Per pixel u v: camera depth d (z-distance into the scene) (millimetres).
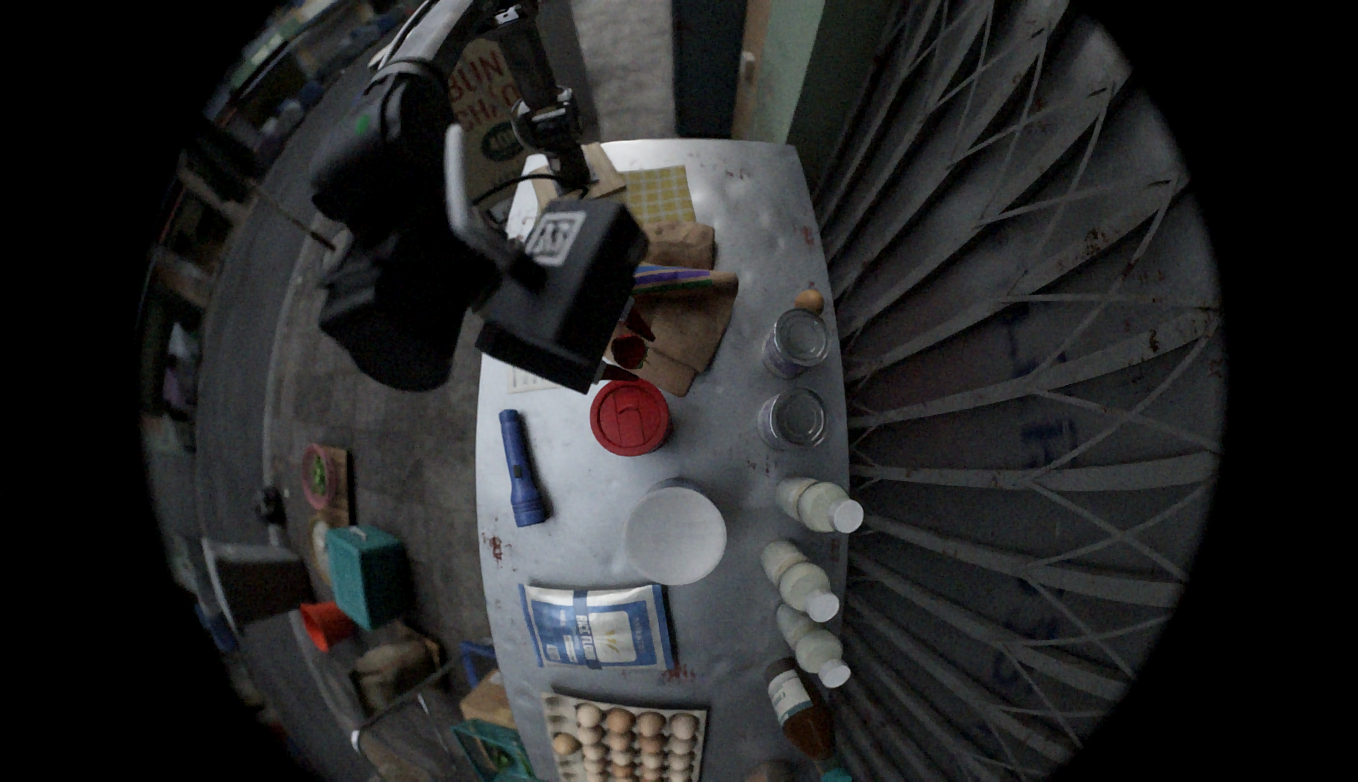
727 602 410
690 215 529
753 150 566
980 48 159
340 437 1204
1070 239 163
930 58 266
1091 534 126
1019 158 200
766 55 674
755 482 445
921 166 399
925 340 441
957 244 340
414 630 966
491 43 509
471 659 856
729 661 387
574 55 1097
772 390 470
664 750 328
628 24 1911
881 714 352
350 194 91
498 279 183
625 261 141
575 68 1176
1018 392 255
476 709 581
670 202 536
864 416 649
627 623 371
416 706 867
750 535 430
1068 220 158
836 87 496
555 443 458
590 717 322
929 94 311
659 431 342
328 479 1007
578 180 522
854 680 497
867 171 572
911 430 511
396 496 1154
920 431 484
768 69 688
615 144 573
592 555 426
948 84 246
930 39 233
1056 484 184
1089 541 126
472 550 1114
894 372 570
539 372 219
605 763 305
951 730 178
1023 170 189
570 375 237
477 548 1117
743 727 354
